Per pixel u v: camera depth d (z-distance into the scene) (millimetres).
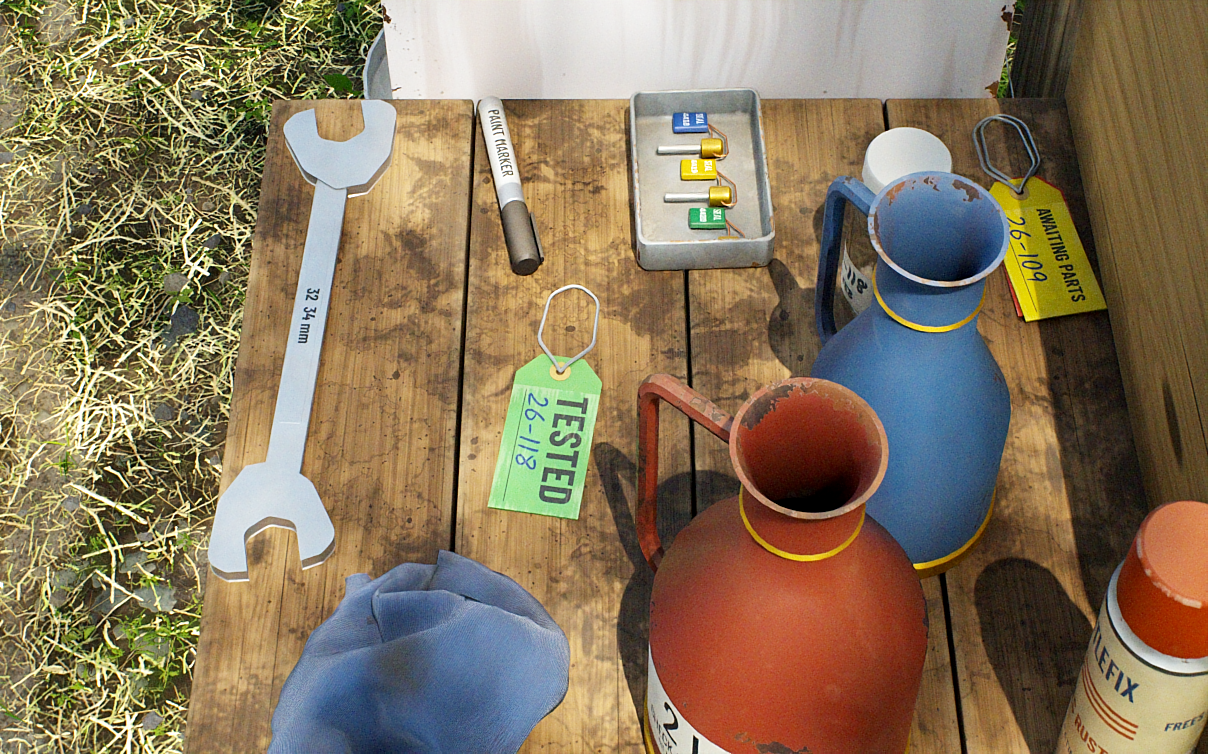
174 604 2111
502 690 1013
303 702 1005
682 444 1175
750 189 1294
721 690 940
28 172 2490
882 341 1031
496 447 1173
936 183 1015
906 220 1022
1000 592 1115
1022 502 1152
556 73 1333
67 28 2648
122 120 2545
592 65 1328
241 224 2438
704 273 1256
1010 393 1200
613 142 1325
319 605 1107
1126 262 1190
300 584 1115
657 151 1315
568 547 1131
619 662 1086
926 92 1350
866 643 936
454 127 1332
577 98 1352
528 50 1316
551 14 1291
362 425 1182
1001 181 1297
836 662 930
